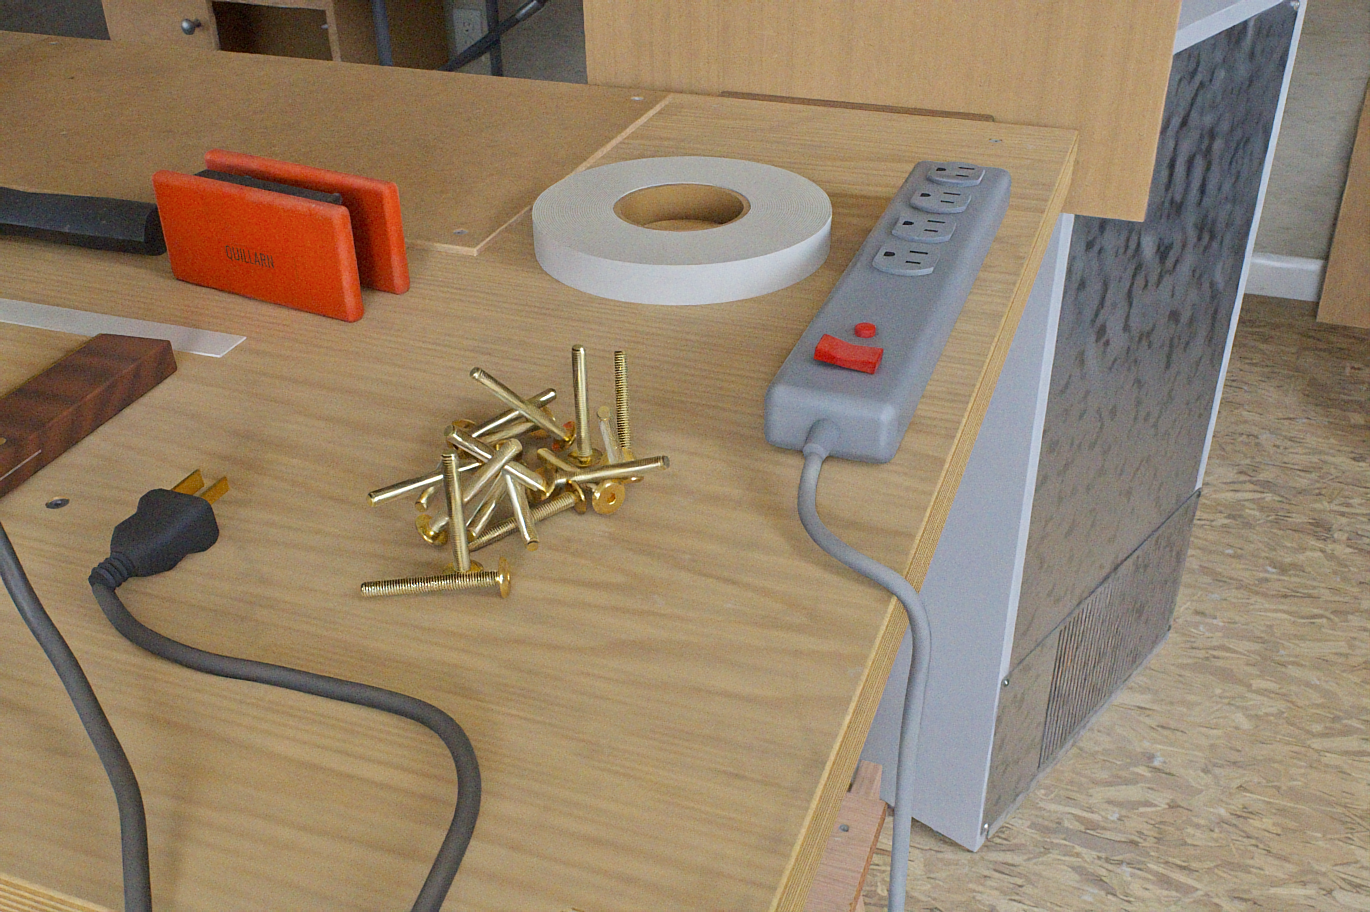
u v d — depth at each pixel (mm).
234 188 676
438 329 673
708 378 625
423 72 1047
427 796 404
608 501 528
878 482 547
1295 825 1530
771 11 972
